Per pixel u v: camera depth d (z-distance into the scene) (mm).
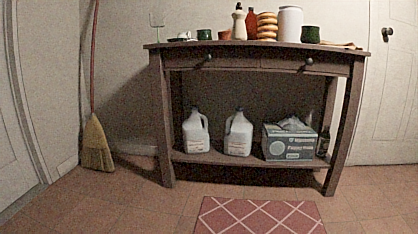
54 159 1071
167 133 995
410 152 1114
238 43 757
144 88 1285
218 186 1118
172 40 876
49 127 1031
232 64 827
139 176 1199
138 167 1301
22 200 829
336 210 856
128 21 1137
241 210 918
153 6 1084
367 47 961
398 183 963
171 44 798
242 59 813
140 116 1364
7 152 790
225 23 1068
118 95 1335
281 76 1125
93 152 1203
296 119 1008
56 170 1083
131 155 1462
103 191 1029
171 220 860
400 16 827
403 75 953
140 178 1179
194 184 1137
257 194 1038
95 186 1066
